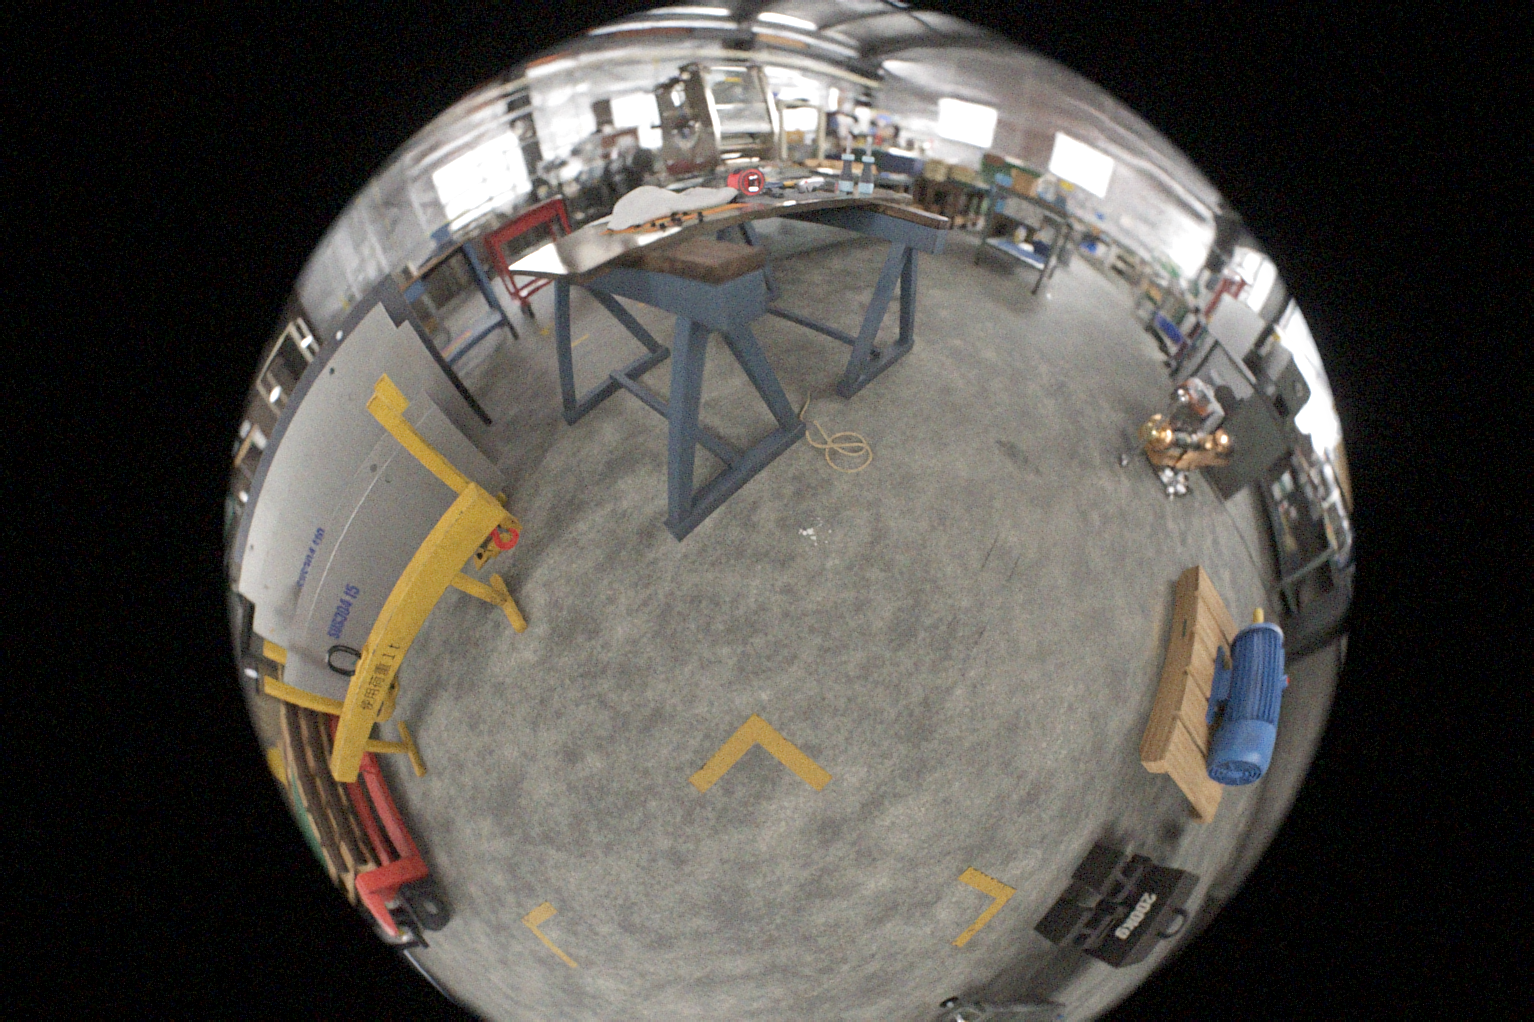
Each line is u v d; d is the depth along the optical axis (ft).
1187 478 2.896
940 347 4.009
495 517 1.897
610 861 1.679
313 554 0.975
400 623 1.394
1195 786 1.108
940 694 2.264
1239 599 2.304
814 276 4.980
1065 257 8.408
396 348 1.175
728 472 2.857
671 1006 0.889
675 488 2.349
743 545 2.765
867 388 3.553
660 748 2.115
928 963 1.190
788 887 1.670
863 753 2.111
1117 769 1.792
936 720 2.186
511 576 2.648
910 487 2.994
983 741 2.092
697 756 2.102
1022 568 2.662
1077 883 1.314
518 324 5.116
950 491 2.983
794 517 2.867
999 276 5.917
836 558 2.715
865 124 9.867
